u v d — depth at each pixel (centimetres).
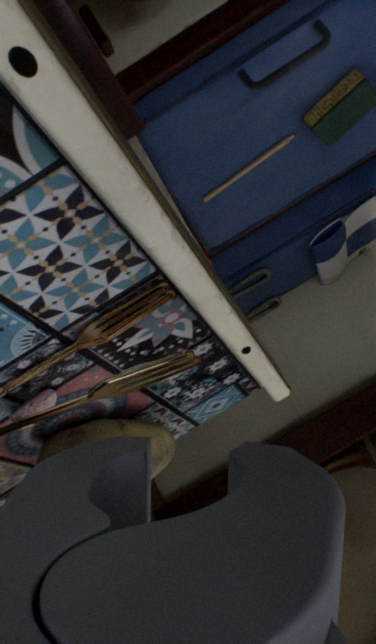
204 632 9.7
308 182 99.1
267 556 11.8
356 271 126.7
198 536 12.5
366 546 133.3
